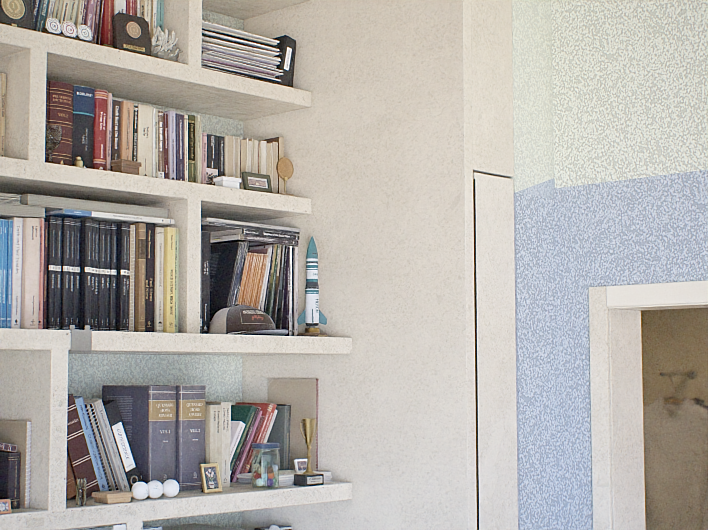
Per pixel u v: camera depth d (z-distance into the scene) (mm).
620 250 3389
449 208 3290
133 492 2991
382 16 3497
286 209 3571
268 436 3567
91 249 3089
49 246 3027
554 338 3503
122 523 2937
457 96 3294
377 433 3417
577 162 3501
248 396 3784
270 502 3247
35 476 2822
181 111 3704
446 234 3292
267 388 3729
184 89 3438
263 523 3706
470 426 3216
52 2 3179
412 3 3423
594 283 3439
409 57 3419
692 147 3260
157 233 3262
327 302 3578
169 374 3614
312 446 3568
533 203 3469
